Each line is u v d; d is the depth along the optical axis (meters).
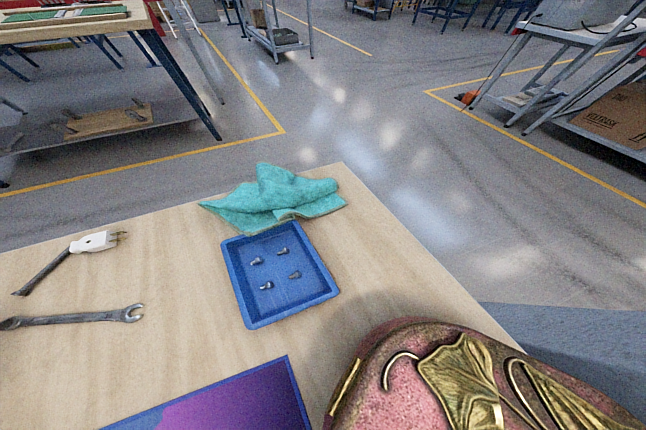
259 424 0.157
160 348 0.188
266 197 0.225
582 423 0.101
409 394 0.110
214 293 0.217
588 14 1.146
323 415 0.161
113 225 0.269
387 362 0.118
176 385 0.173
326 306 0.208
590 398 0.109
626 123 1.317
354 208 0.281
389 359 0.119
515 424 0.102
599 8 1.136
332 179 0.280
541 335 0.322
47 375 0.178
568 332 0.303
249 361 0.182
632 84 1.287
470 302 0.209
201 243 0.252
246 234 0.216
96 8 0.972
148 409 0.164
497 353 0.121
